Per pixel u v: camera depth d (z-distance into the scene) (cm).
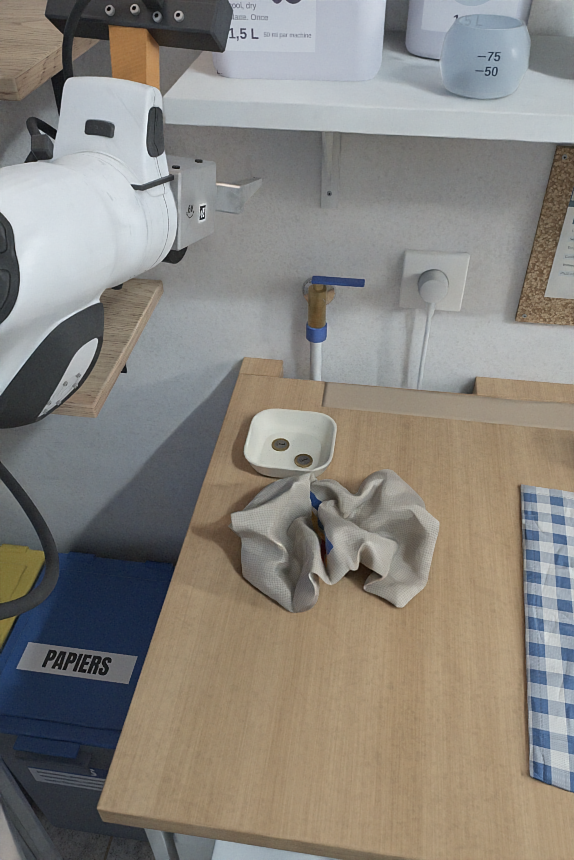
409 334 100.4
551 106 57.2
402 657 69.6
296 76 62.3
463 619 72.8
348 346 103.2
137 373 112.3
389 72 64.3
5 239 36.5
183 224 54.5
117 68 48.9
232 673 68.4
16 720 111.2
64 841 139.9
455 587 75.7
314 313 96.5
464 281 92.6
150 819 59.1
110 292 97.6
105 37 49.6
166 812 59.0
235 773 61.4
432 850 56.9
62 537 143.5
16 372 43.7
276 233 93.1
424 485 86.9
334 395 99.9
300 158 86.2
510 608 73.7
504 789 60.3
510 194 85.4
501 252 90.4
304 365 106.6
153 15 46.3
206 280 99.3
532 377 102.2
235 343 105.7
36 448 127.1
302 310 100.3
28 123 47.2
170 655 69.8
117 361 85.9
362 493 78.8
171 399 114.8
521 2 63.2
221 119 59.7
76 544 144.4
